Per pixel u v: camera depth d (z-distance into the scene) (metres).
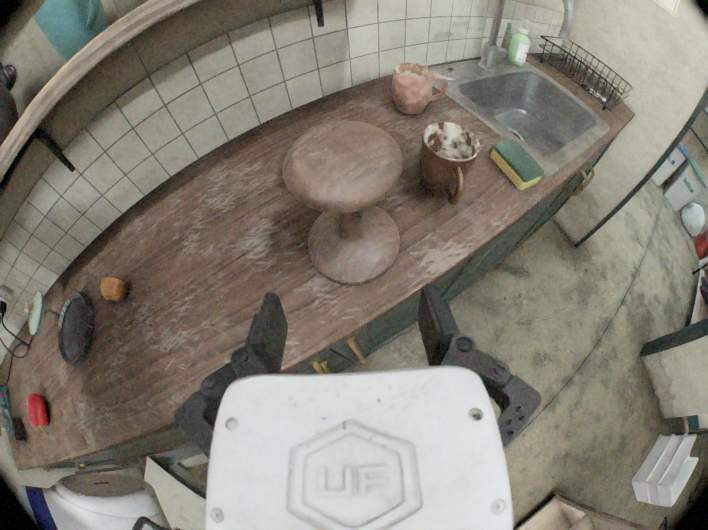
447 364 0.106
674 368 0.625
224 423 0.072
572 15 0.264
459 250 0.355
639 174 0.692
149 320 0.332
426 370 0.089
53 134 0.206
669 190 1.335
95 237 0.415
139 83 0.276
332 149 0.216
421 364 1.107
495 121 0.472
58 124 0.204
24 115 0.073
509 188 0.397
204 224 0.401
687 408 0.439
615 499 0.504
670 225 1.289
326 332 0.319
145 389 0.283
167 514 0.232
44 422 0.187
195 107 0.385
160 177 0.446
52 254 0.335
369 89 0.535
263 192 0.419
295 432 0.071
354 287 0.342
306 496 0.053
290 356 0.308
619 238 1.287
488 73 0.572
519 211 0.377
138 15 0.105
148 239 0.399
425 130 0.334
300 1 0.322
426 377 0.087
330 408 0.078
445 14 0.452
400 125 0.471
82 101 0.218
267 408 0.078
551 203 0.755
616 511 0.437
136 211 0.433
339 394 0.083
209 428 0.086
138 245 0.395
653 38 0.258
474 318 1.177
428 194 0.397
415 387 0.084
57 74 0.082
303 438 0.069
